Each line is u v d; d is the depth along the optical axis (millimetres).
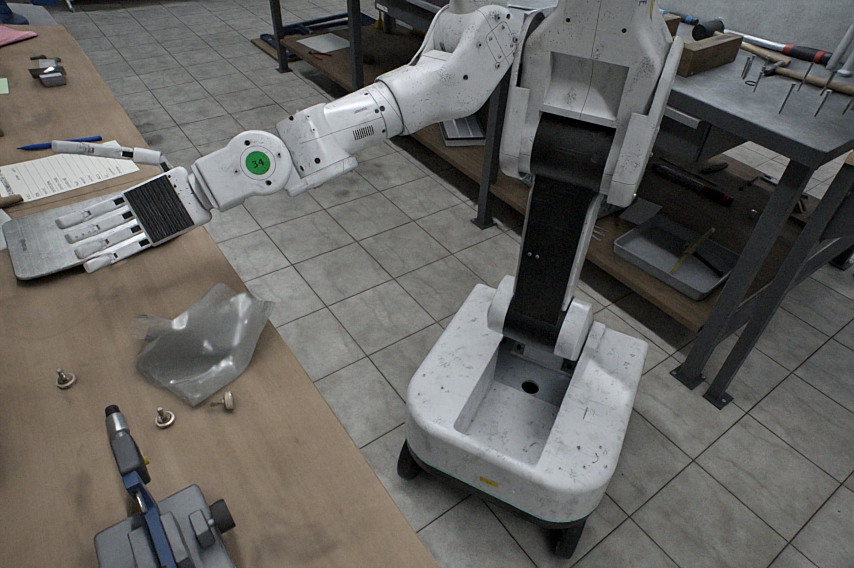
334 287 2127
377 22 3878
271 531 525
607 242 2064
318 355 1862
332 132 731
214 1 4987
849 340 2038
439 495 1505
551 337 1106
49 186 955
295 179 724
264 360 684
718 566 1393
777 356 1959
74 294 756
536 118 827
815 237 1348
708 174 2499
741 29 1838
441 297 2112
